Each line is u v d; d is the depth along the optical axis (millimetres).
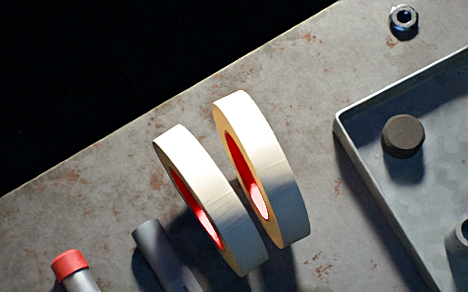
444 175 731
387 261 713
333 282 709
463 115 747
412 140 721
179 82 1722
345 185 734
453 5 784
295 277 711
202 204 607
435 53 770
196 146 620
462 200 724
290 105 759
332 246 718
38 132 1699
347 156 742
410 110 750
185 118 758
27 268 721
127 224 730
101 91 1722
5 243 729
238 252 619
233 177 740
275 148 613
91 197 739
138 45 1751
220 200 605
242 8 1769
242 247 618
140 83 1725
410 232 717
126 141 753
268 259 717
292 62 772
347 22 782
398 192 728
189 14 1769
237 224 609
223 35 1752
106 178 743
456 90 755
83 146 1687
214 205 604
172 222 729
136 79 1728
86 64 1742
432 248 712
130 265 719
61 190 741
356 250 717
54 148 1688
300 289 708
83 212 735
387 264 712
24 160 1682
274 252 718
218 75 770
